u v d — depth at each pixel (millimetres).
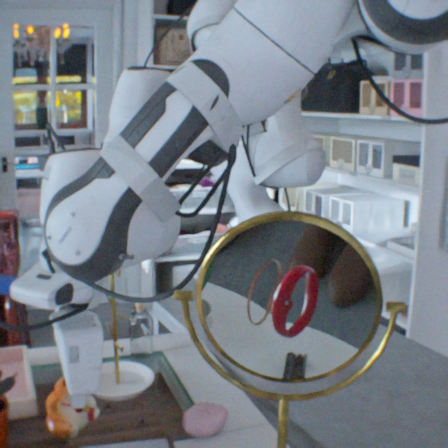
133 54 3582
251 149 1109
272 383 895
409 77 2249
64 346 603
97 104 3561
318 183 3468
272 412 837
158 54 3334
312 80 3095
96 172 525
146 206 590
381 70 3065
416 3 422
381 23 454
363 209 2775
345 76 2817
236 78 511
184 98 505
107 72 3544
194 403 796
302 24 503
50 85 3430
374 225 2820
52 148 769
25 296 610
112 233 523
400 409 802
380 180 2481
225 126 524
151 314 3618
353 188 3256
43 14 3321
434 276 2326
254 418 753
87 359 611
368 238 2667
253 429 725
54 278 629
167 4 3379
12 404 717
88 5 3402
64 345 604
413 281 2292
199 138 519
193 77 501
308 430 754
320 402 831
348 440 726
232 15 531
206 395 816
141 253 589
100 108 3573
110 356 942
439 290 2353
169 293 573
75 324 641
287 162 1069
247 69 514
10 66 3310
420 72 2178
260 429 725
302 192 3263
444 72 2151
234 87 510
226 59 514
